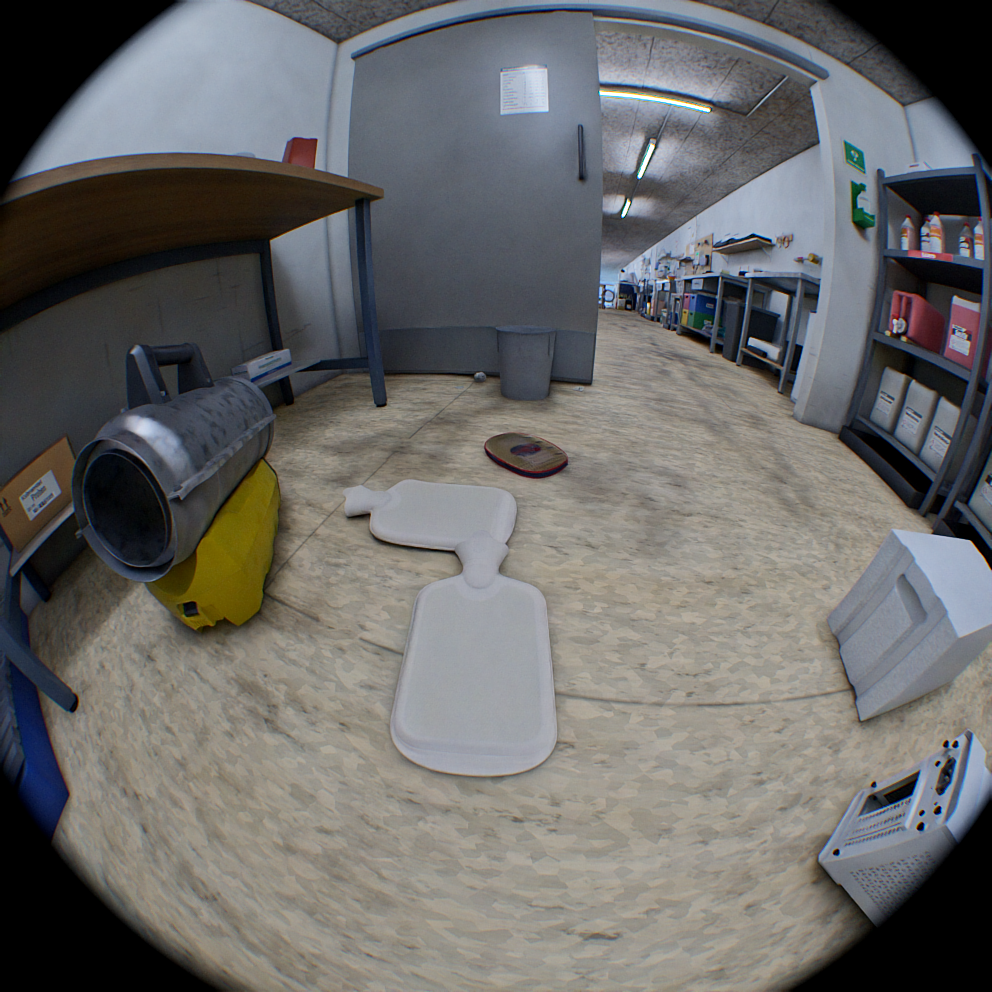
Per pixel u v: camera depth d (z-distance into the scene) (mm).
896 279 591
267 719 285
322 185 581
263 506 505
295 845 156
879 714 185
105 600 338
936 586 148
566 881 157
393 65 644
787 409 1413
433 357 1549
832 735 207
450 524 600
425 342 1514
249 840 138
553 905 133
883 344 815
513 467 790
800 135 792
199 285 743
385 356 1603
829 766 172
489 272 1264
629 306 9704
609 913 115
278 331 1160
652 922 92
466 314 1395
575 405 1211
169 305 646
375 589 496
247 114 473
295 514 654
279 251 1063
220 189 361
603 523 638
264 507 507
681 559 544
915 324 504
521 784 260
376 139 935
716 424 1113
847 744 182
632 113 1483
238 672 330
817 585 441
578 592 496
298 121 731
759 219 2125
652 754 274
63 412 329
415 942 85
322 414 1193
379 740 295
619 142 2105
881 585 261
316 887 118
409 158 993
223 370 987
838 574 450
